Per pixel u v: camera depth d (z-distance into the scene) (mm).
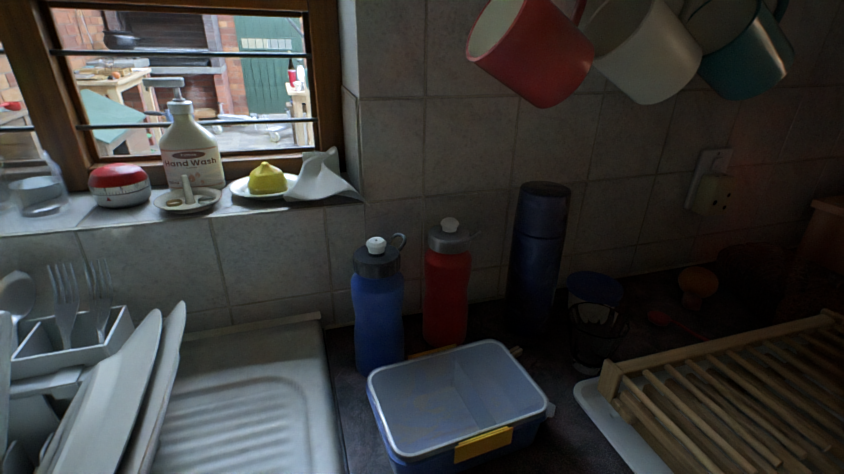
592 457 512
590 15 629
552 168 723
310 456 480
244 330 662
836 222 913
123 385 309
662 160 791
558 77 394
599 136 725
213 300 635
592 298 713
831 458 517
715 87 505
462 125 639
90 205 609
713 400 527
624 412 519
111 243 558
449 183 674
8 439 472
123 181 587
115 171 588
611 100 702
